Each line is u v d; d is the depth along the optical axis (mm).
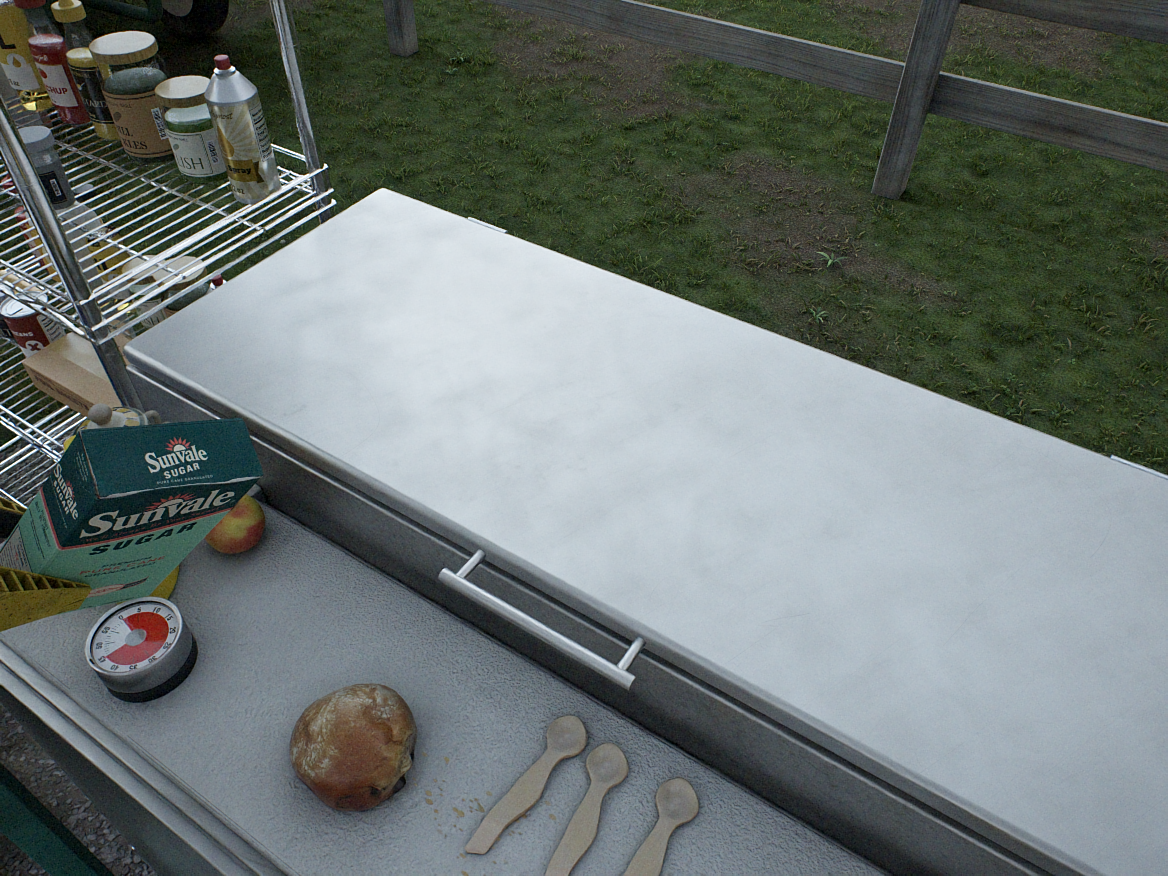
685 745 760
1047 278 2831
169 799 729
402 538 828
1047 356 2546
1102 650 683
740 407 879
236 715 762
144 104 1231
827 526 770
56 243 950
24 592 455
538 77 3923
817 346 2568
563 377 909
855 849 705
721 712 693
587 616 729
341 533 902
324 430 849
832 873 674
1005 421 868
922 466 823
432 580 847
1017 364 2518
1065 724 639
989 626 698
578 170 3313
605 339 955
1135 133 2731
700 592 718
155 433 463
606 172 3304
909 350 2559
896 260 2897
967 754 621
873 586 724
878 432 855
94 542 471
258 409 870
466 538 763
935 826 623
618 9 3448
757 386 902
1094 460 831
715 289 2768
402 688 782
